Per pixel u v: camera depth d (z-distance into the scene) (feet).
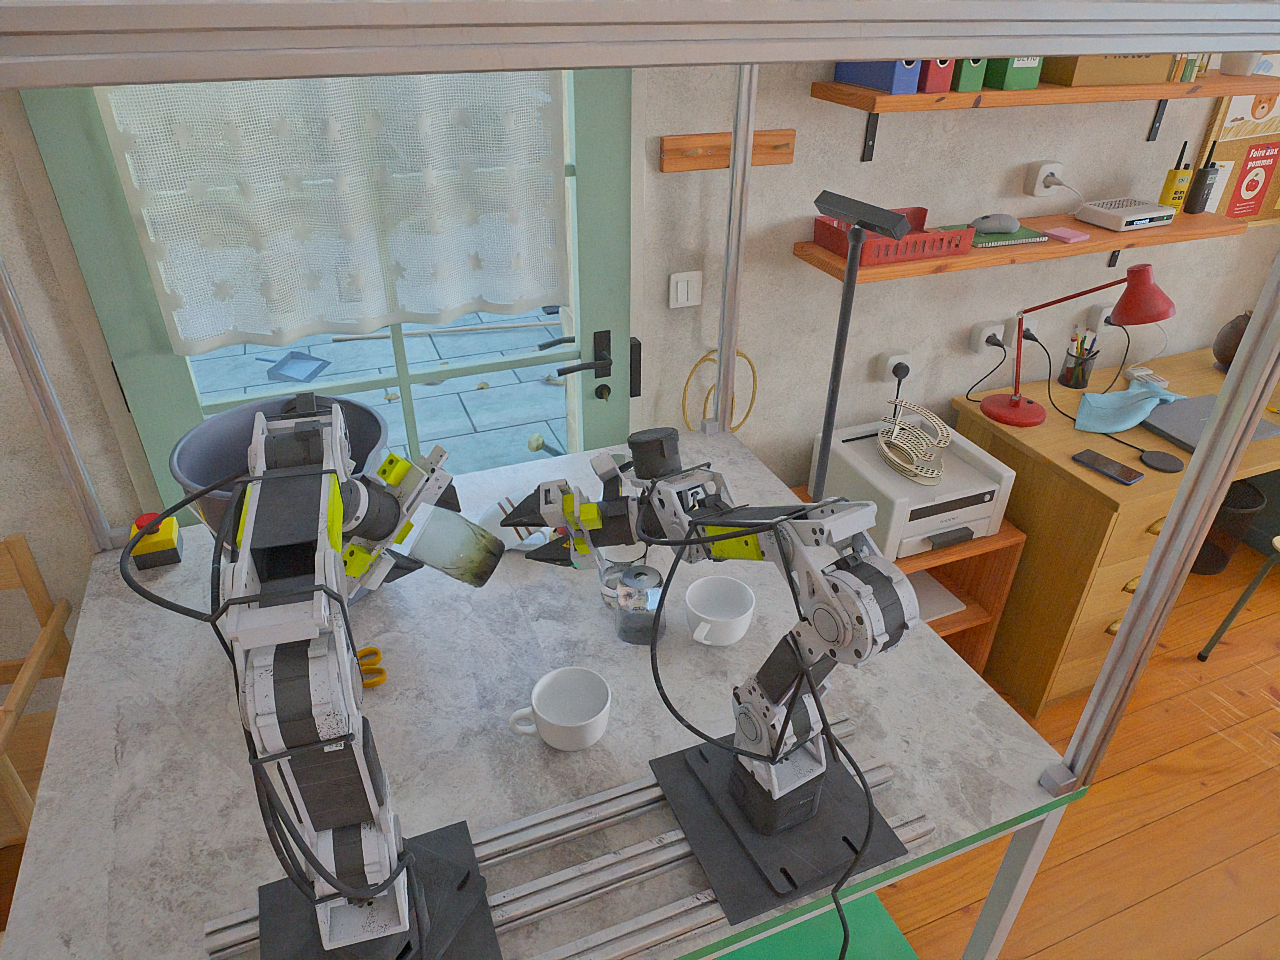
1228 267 8.427
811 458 7.551
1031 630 7.385
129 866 3.130
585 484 5.454
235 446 4.387
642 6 1.283
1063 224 6.895
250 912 2.887
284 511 2.244
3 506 5.129
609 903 3.041
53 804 3.352
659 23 1.308
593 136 5.154
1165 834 6.573
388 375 5.497
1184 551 2.801
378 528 2.979
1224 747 7.318
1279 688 7.926
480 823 3.315
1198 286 8.397
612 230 5.511
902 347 7.290
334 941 2.508
